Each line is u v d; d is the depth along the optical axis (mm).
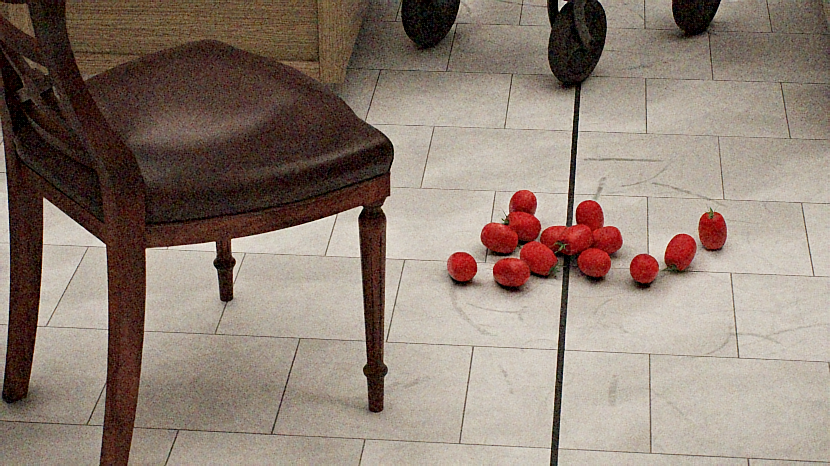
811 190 3820
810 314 3386
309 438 3051
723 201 3780
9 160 2997
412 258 3581
